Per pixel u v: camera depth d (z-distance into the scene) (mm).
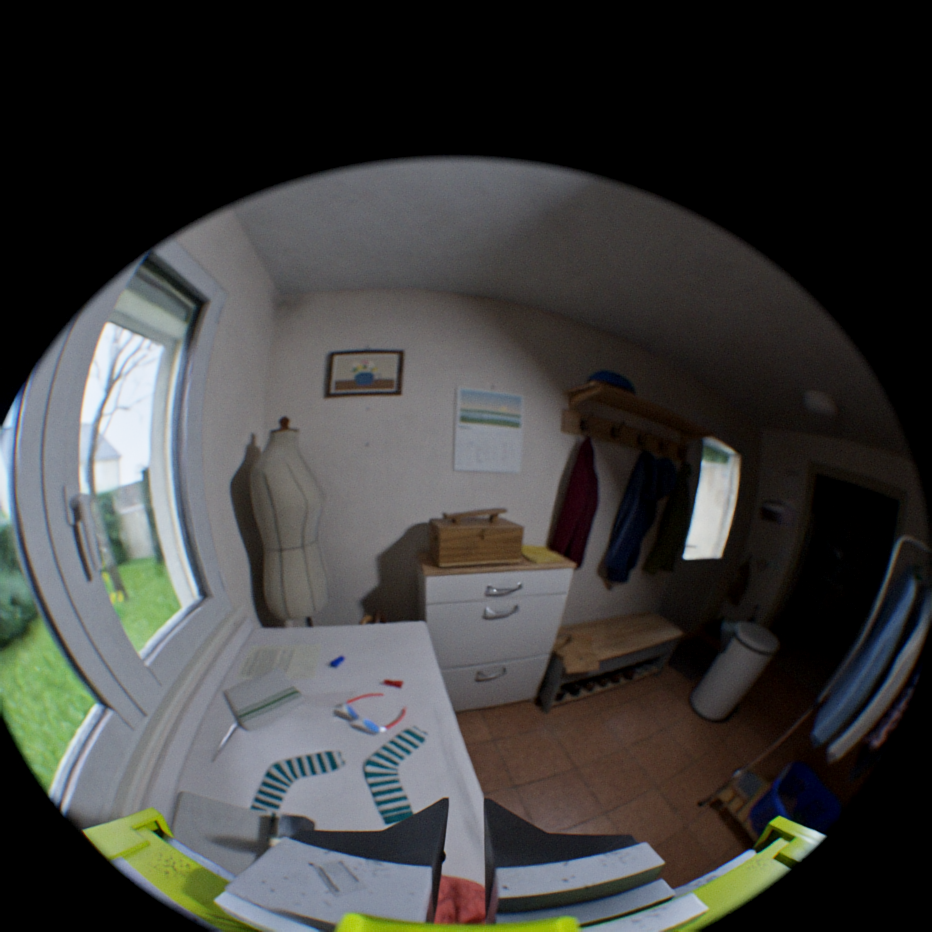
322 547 1160
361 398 927
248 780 320
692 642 2040
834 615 1672
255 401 757
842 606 1528
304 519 802
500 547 1070
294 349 748
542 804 882
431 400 990
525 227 259
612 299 606
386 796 352
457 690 1338
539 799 912
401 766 424
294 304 622
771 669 1437
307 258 357
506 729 1364
